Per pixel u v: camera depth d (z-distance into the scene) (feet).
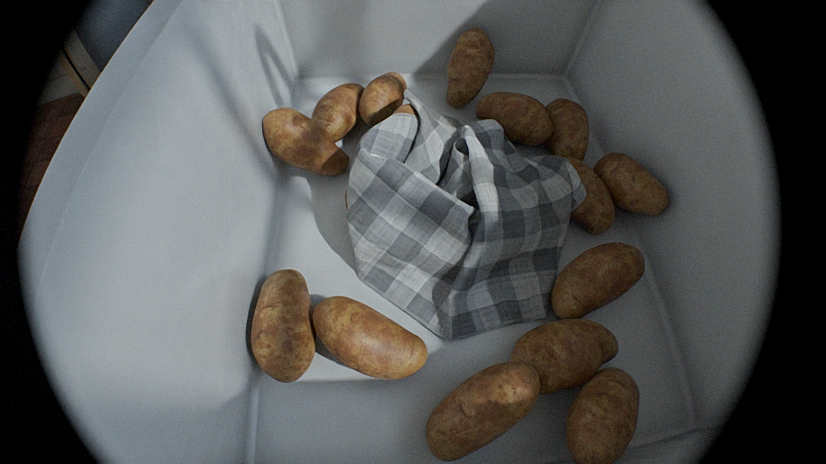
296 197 1.305
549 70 1.649
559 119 1.318
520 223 1.047
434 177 1.113
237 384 0.876
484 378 0.810
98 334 0.441
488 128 1.211
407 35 1.468
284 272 1.021
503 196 1.056
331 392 0.970
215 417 0.745
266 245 1.162
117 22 1.447
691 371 0.941
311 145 1.194
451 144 1.165
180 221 0.677
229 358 0.847
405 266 1.101
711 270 0.885
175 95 0.662
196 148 0.746
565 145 1.280
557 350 0.880
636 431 0.901
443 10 1.371
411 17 1.395
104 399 0.430
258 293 1.070
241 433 0.864
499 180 1.065
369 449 0.897
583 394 0.785
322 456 0.886
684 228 0.991
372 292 1.120
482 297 1.108
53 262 0.371
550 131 1.293
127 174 0.525
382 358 0.876
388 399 0.963
